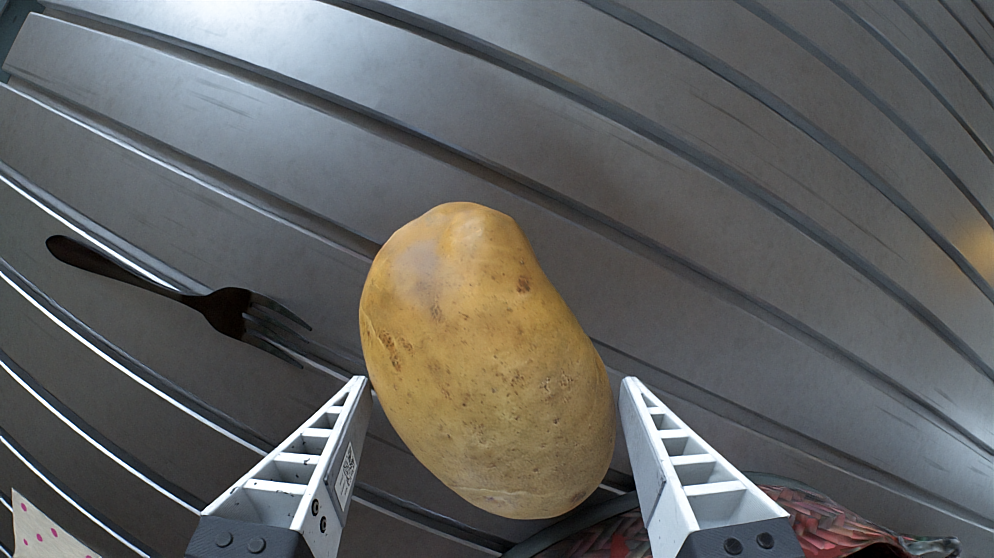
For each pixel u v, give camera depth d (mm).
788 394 223
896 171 225
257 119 201
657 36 222
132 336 199
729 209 217
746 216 218
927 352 230
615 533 187
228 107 200
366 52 204
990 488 244
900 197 227
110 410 199
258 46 200
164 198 199
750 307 232
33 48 187
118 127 207
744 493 107
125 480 200
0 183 189
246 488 106
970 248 232
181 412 202
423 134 208
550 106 210
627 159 213
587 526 205
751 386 221
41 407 195
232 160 201
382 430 209
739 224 218
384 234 207
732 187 230
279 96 202
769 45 217
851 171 222
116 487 200
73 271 196
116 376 199
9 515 193
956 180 235
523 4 208
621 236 226
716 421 220
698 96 215
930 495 249
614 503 213
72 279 196
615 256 214
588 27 210
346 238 218
